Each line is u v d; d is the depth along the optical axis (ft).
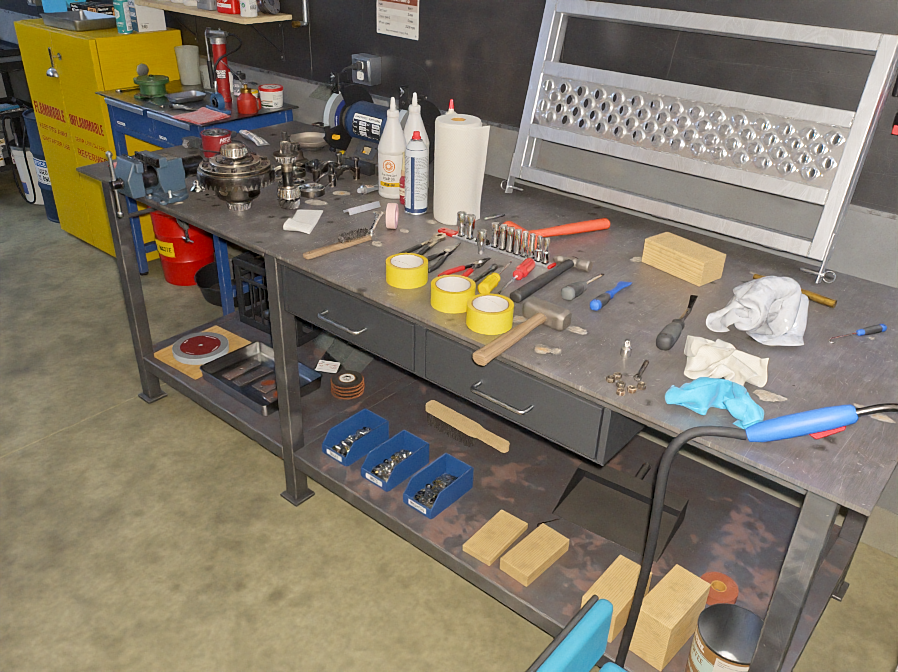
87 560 7.304
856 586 7.317
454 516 7.039
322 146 9.069
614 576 6.079
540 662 4.007
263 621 6.752
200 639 6.568
